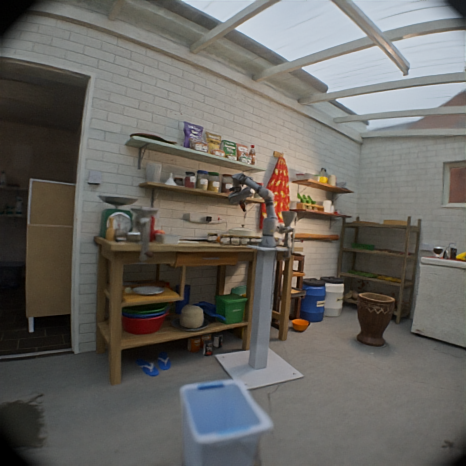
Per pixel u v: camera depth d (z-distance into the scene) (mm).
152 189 2146
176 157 2250
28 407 1223
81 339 1901
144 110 2054
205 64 2290
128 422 1264
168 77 2142
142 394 1512
